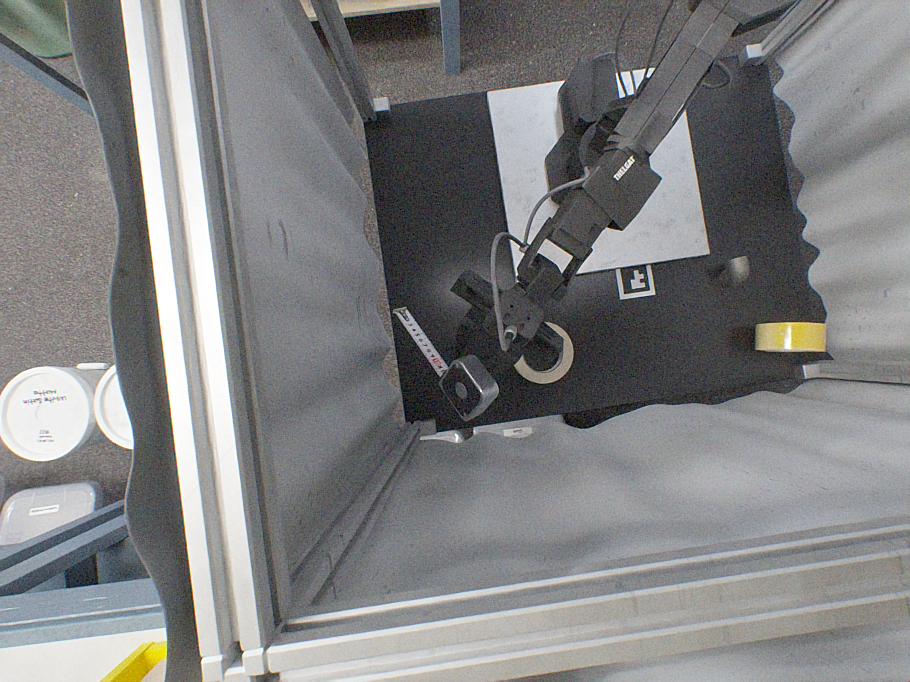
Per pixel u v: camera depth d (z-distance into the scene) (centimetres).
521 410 78.4
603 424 76.8
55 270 159.5
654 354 78.9
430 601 19.4
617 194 39.8
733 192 80.1
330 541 27.8
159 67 19.0
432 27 163.6
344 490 44.9
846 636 20.3
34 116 161.7
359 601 20.1
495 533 34.0
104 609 59.7
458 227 79.6
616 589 18.1
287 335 35.7
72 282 159.4
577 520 37.0
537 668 17.5
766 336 72.7
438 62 163.1
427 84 162.8
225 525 18.3
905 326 64.9
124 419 121.2
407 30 163.5
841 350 75.8
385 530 40.6
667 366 78.8
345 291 55.5
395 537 39.0
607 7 164.2
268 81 38.8
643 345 78.9
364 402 57.5
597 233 41.5
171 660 17.7
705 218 79.9
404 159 80.1
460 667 17.5
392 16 163.7
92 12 19.9
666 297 79.3
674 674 18.9
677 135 78.9
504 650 17.9
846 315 75.2
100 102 18.9
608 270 79.4
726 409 70.7
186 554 19.6
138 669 54.0
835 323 76.9
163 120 18.7
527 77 163.0
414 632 17.5
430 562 32.4
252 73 35.6
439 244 79.5
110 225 160.3
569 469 50.6
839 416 54.6
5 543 128.7
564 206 42.2
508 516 38.2
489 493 43.4
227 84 32.3
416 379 78.5
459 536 35.1
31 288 159.3
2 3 103.8
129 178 19.4
